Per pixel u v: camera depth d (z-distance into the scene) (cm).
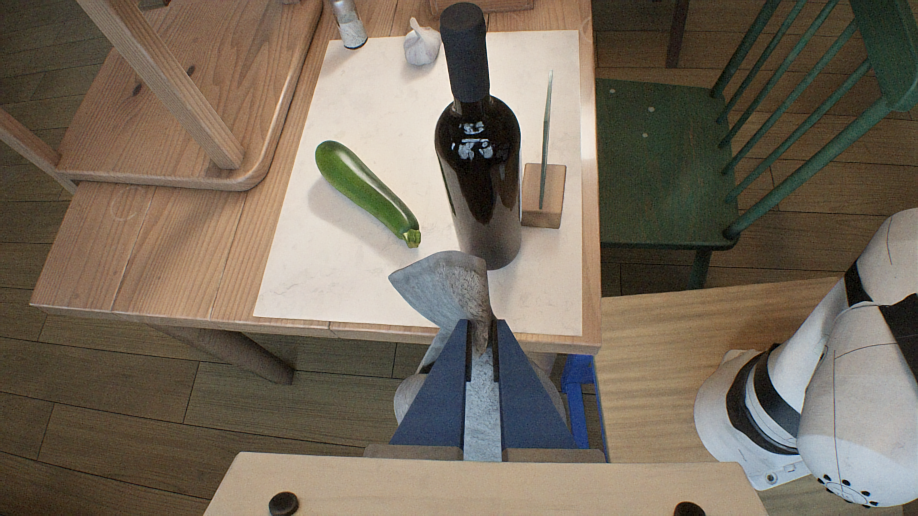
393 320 60.1
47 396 147.9
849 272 40.7
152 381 144.7
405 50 74.5
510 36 76.7
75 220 75.4
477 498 10.6
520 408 15.7
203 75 80.2
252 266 66.6
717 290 73.8
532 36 76.0
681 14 144.1
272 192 71.3
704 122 99.8
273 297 63.9
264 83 76.9
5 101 217.4
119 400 143.7
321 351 140.7
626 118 103.0
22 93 217.2
